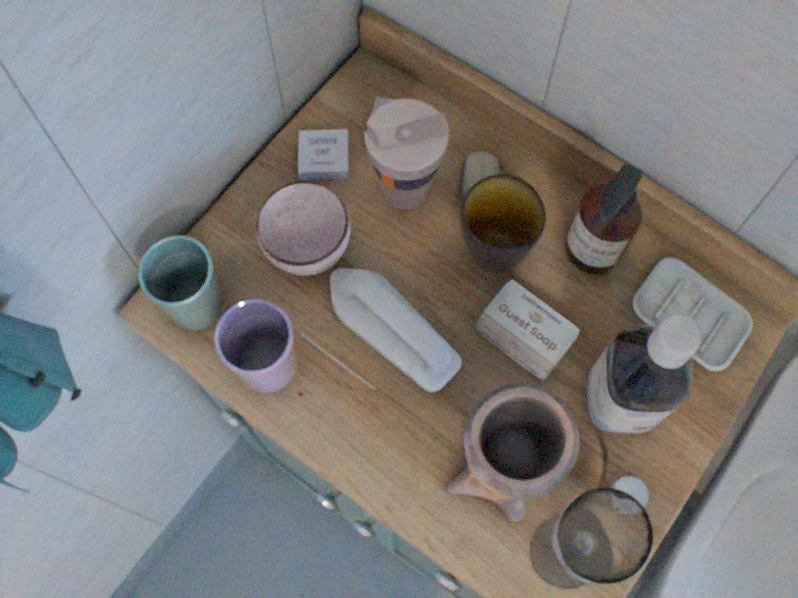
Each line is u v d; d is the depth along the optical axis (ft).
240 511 5.446
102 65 2.159
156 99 2.468
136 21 2.167
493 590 2.636
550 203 3.115
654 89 2.562
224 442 5.104
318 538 5.389
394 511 2.725
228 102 2.837
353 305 2.843
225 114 2.869
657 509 2.723
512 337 2.818
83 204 2.464
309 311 2.965
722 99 2.395
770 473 2.883
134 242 2.856
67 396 3.065
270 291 2.991
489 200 2.924
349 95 3.278
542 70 2.854
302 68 3.140
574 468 2.774
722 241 2.850
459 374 2.887
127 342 3.244
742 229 2.823
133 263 2.935
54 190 2.301
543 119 3.014
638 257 3.040
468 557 2.673
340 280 2.874
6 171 2.075
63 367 2.205
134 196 2.685
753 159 2.509
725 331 2.924
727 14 2.122
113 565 4.646
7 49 1.824
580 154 2.995
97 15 2.021
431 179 2.903
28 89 1.968
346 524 5.422
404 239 3.062
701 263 3.033
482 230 3.030
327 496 3.526
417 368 2.768
